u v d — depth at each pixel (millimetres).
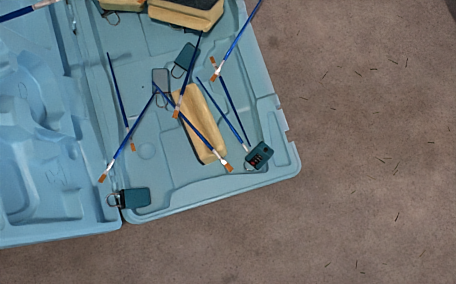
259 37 873
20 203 561
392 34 878
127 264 771
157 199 766
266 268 773
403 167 817
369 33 878
